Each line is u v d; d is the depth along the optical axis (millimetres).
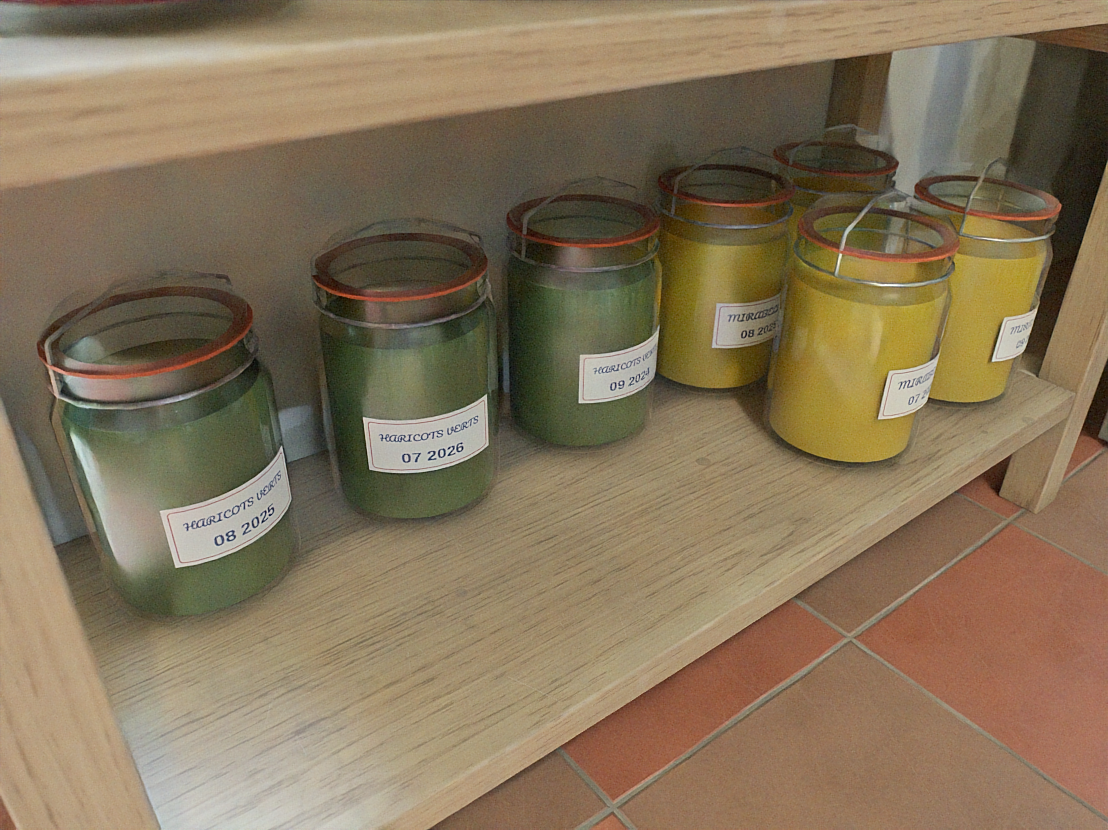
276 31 228
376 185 543
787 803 502
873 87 749
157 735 395
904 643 610
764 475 576
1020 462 733
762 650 604
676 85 660
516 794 506
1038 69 986
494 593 478
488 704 413
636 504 548
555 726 408
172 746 390
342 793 371
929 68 852
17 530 213
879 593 654
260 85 205
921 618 632
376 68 220
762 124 737
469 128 566
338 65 214
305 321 552
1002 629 622
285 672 428
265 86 205
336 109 218
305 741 394
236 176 487
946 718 555
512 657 439
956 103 909
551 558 504
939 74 867
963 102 916
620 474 576
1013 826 489
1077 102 1080
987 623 627
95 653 436
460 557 504
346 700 414
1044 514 738
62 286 455
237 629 453
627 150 657
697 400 659
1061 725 549
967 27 372
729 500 553
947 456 598
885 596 651
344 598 474
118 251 465
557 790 509
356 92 220
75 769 253
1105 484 776
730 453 598
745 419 636
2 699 229
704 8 280
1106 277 632
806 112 766
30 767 243
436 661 436
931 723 551
